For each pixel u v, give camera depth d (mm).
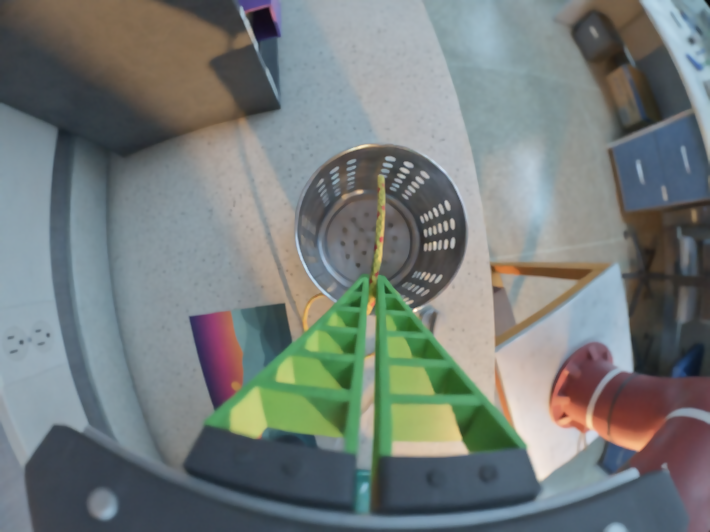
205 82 211
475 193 304
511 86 1181
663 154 776
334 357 82
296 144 299
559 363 423
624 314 423
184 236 301
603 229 1216
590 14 962
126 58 138
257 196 301
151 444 300
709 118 461
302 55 295
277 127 298
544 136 1193
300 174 301
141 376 307
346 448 51
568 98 1185
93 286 263
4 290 119
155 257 302
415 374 81
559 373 419
